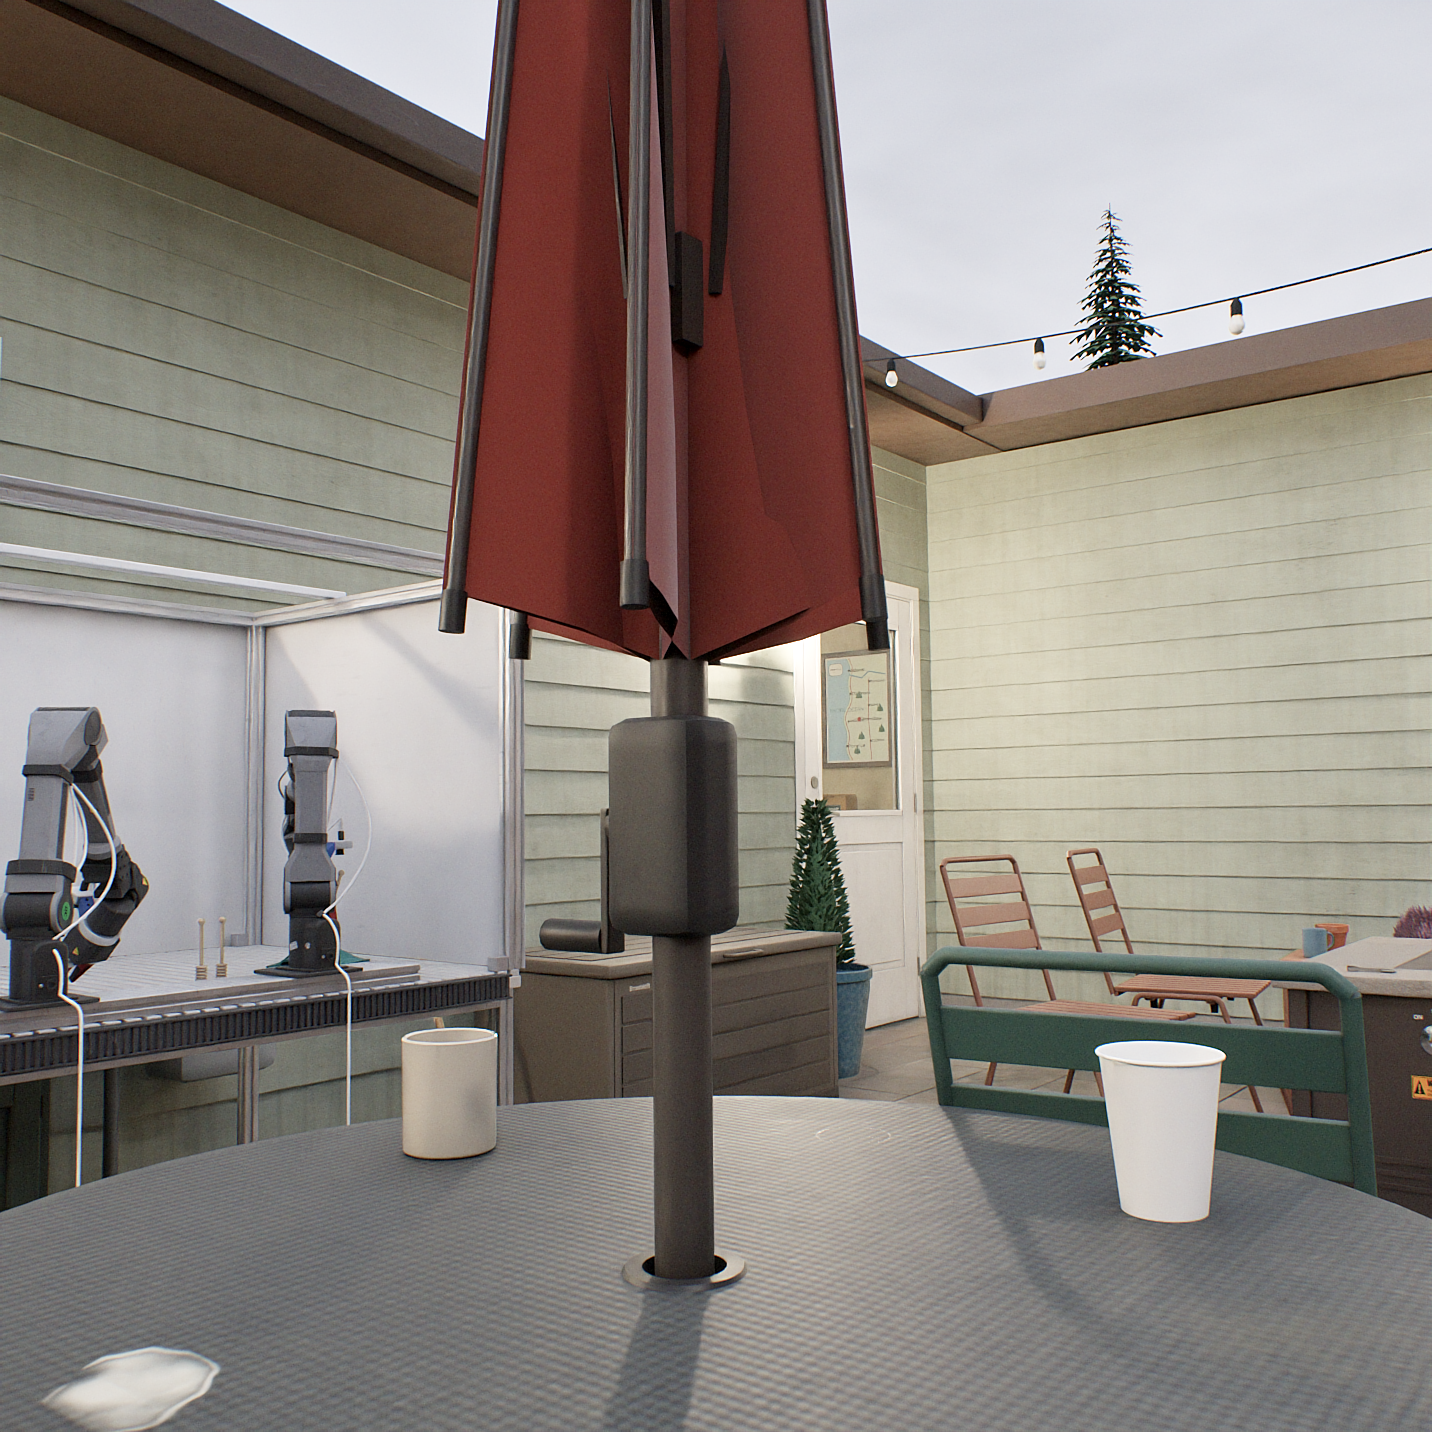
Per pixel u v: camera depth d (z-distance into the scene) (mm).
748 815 5554
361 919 2853
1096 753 6291
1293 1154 1177
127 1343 735
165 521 2020
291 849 2500
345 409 4039
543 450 848
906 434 6332
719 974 4219
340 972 2222
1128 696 6208
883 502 6567
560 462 852
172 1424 636
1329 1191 1001
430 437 4307
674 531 814
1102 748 6276
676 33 877
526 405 846
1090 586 6353
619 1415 642
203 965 2403
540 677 4633
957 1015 1314
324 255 4008
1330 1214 945
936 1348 718
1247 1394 656
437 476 4313
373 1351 722
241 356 3769
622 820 858
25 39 3038
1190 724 6027
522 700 2578
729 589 850
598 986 3830
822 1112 1288
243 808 3094
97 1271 853
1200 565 6033
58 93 3268
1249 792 5855
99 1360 711
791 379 832
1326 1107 3201
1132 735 6186
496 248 846
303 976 2166
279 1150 1161
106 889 1955
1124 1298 788
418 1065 1131
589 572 852
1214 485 6015
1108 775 6253
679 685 855
